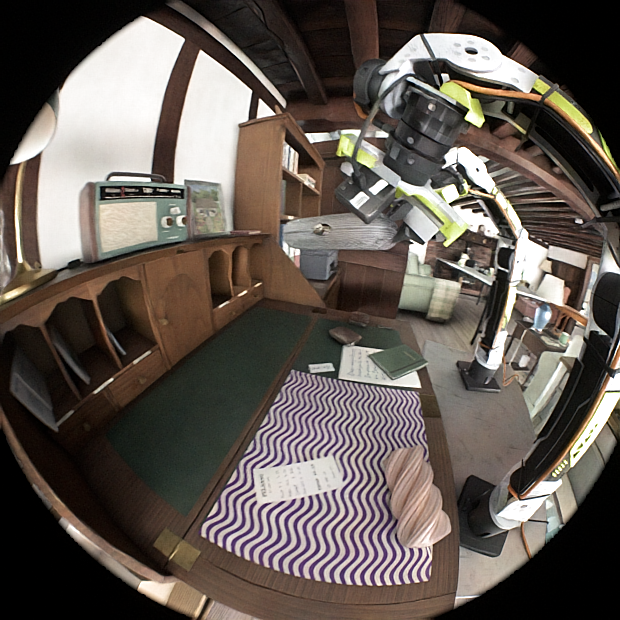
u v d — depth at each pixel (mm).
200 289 488
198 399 337
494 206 302
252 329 624
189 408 311
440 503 122
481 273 2242
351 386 418
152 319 341
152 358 344
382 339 613
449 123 86
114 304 361
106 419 202
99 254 209
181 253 400
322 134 1544
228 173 736
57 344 138
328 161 1363
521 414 295
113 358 251
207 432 272
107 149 211
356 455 260
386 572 71
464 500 156
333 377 445
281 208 910
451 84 58
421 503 131
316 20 217
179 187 361
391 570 73
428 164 130
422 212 173
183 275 415
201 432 269
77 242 229
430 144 113
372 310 1643
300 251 1174
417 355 510
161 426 253
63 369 134
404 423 316
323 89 759
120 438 191
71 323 228
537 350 851
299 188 990
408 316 2634
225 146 650
